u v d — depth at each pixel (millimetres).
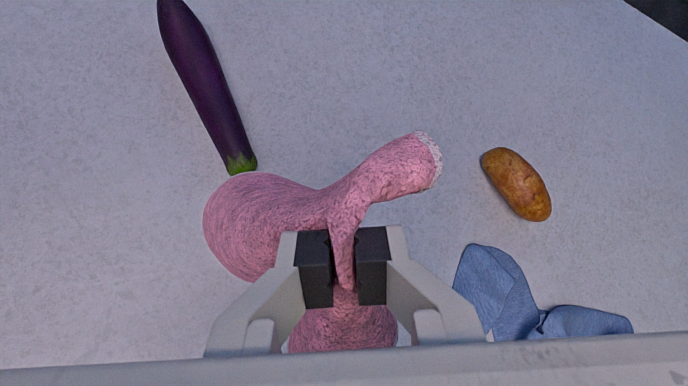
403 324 98
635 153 530
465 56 494
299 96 433
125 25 404
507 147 484
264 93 425
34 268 346
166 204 381
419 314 78
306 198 141
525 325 437
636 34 572
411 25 484
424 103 468
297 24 449
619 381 56
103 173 373
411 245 432
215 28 425
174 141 394
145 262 367
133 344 353
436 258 436
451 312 78
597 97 532
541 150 495
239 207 187
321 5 460
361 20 469
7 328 334
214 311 373
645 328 482
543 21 535
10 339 333
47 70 378
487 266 419
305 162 421
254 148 411
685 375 56
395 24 479
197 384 60
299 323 170
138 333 355
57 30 387
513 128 491
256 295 86
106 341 349
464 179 462
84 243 359
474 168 468
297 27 448
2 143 358
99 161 374
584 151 510
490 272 416
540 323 444
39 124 368
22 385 62
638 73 558
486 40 507
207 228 261
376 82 459
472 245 434
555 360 60
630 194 515
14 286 340
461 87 485
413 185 118
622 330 463
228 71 420
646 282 495
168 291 367
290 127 424
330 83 445
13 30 378
